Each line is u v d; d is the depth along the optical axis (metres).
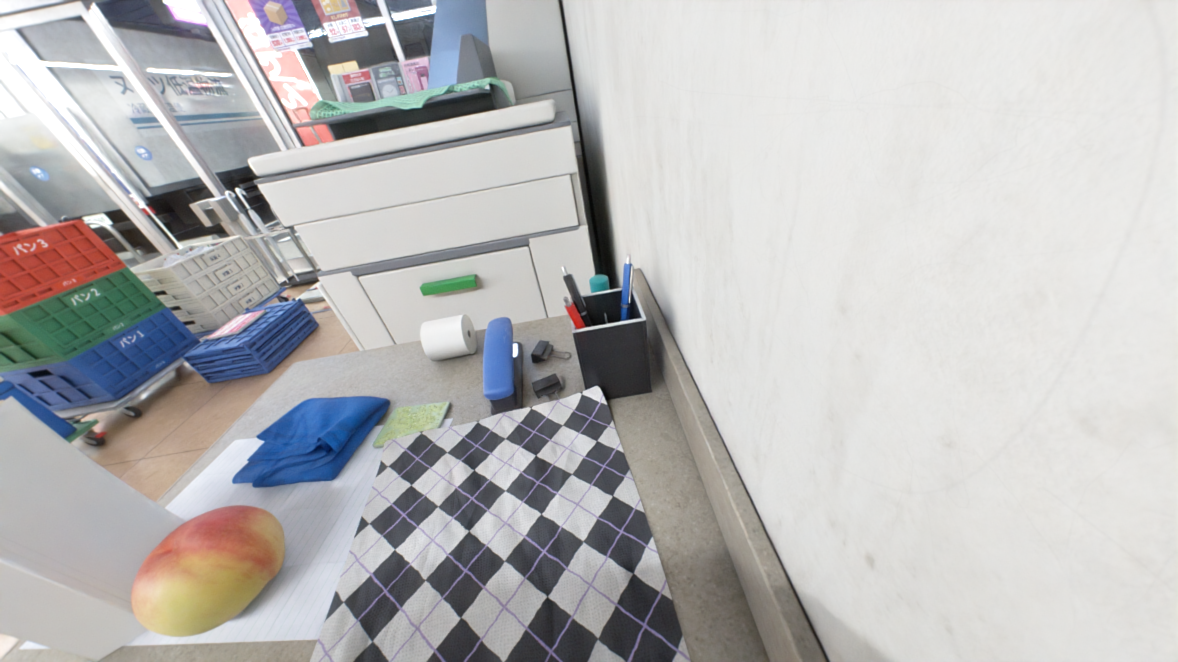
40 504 0.254
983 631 0.087
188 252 2.525
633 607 0.244
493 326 0.473
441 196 0.793
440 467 0.368
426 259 0.871
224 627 0.276
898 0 0.081
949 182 0.077
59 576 0.242
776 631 0.191
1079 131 0.056
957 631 0.095
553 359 0.492
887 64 0.087
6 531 0.229
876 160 0.094
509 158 0.760
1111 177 0.054
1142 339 0.053
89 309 1.808
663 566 0.263
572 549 0.282
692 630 0.230
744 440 0.229
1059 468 0.066
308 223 0.804
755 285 0.176
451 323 0.500
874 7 0.087
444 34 1.405
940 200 0.080
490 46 1.437
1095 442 0.061
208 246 2.599
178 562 0.249
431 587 0.275
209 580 0.251
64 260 1.745
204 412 1.850
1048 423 0.067
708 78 0.189
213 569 0.253
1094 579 0.064
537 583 0.266
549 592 0.260
